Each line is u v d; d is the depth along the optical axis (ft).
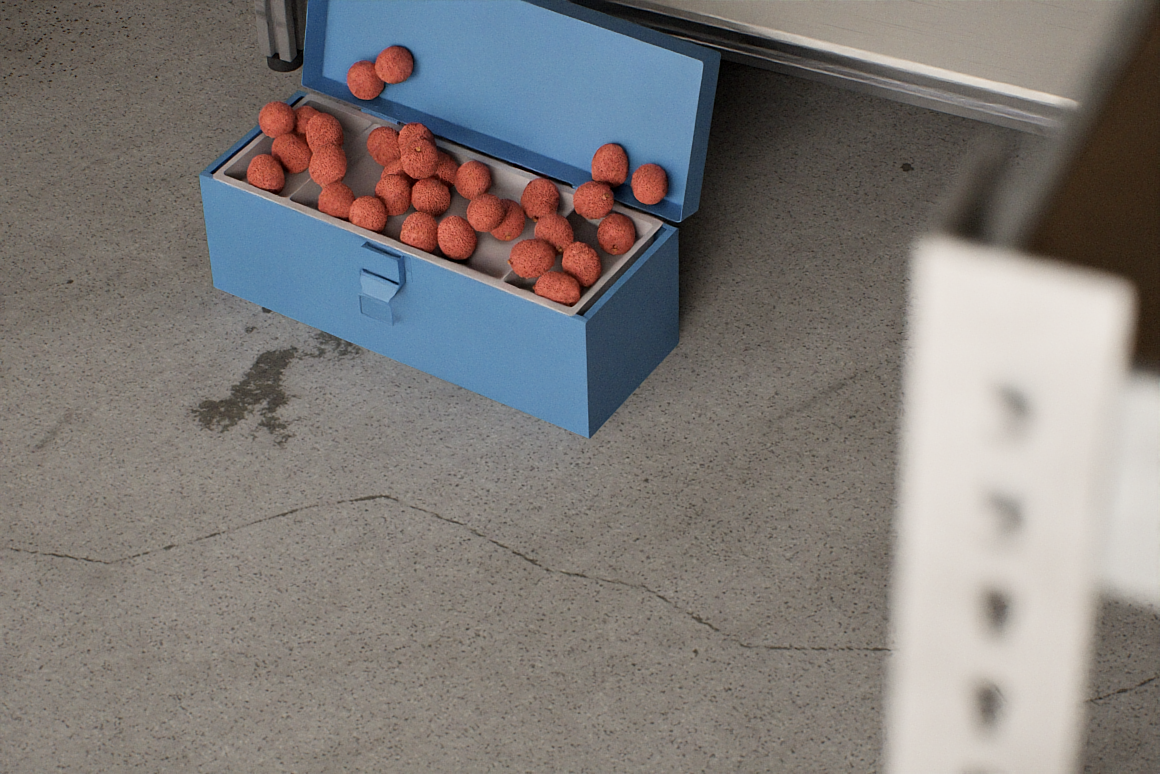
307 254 10.801
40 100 12.171
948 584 1.843
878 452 10.430
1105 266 1.774
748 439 10.500
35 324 11.091
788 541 10.108
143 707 9.616
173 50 12.413
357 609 9.923
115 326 11.069
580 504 10.274
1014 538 1.790
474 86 11.002
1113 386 1.693
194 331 11.034
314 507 10.301
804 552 10.066
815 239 11.340
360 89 11.116
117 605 9.969
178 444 10.566
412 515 10.257
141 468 10.477
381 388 10.762
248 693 9.650
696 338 10.922
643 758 9.391
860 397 10.651
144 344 10.986
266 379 10.818
